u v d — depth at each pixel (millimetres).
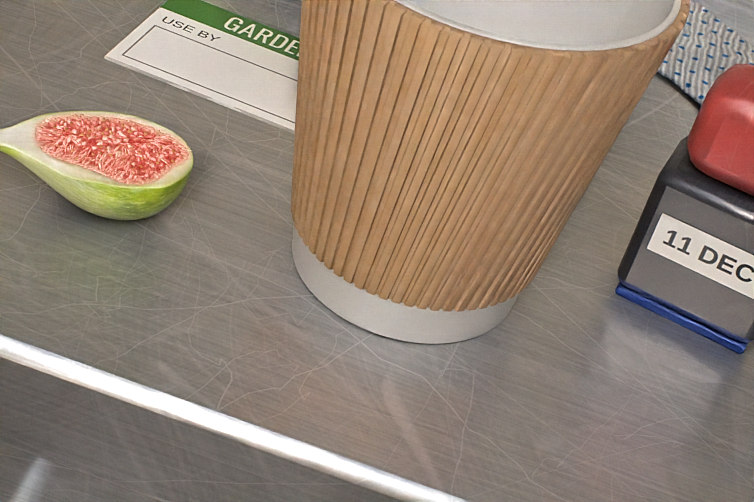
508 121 342
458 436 382
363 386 389
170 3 523
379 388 390
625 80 345
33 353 373
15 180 426
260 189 449
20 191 422
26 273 395
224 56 502
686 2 364
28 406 383
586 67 334
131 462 385
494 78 334
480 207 365
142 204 405
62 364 372
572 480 378
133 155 413
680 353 430
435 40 329
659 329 437
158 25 509
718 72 569
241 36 515
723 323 430
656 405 409
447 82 337
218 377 380
